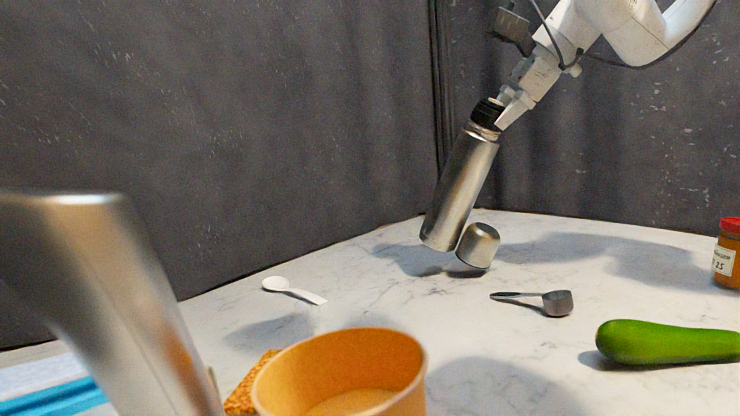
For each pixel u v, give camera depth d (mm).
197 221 666
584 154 1076
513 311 582
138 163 568
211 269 710
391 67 967
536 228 1031
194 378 272
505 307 595
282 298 650
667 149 959
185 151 621
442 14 1006
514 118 548
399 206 1127
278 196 795
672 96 896
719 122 868
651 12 439
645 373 435
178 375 259
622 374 435
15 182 494
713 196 954
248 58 667
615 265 762
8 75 477
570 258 801
